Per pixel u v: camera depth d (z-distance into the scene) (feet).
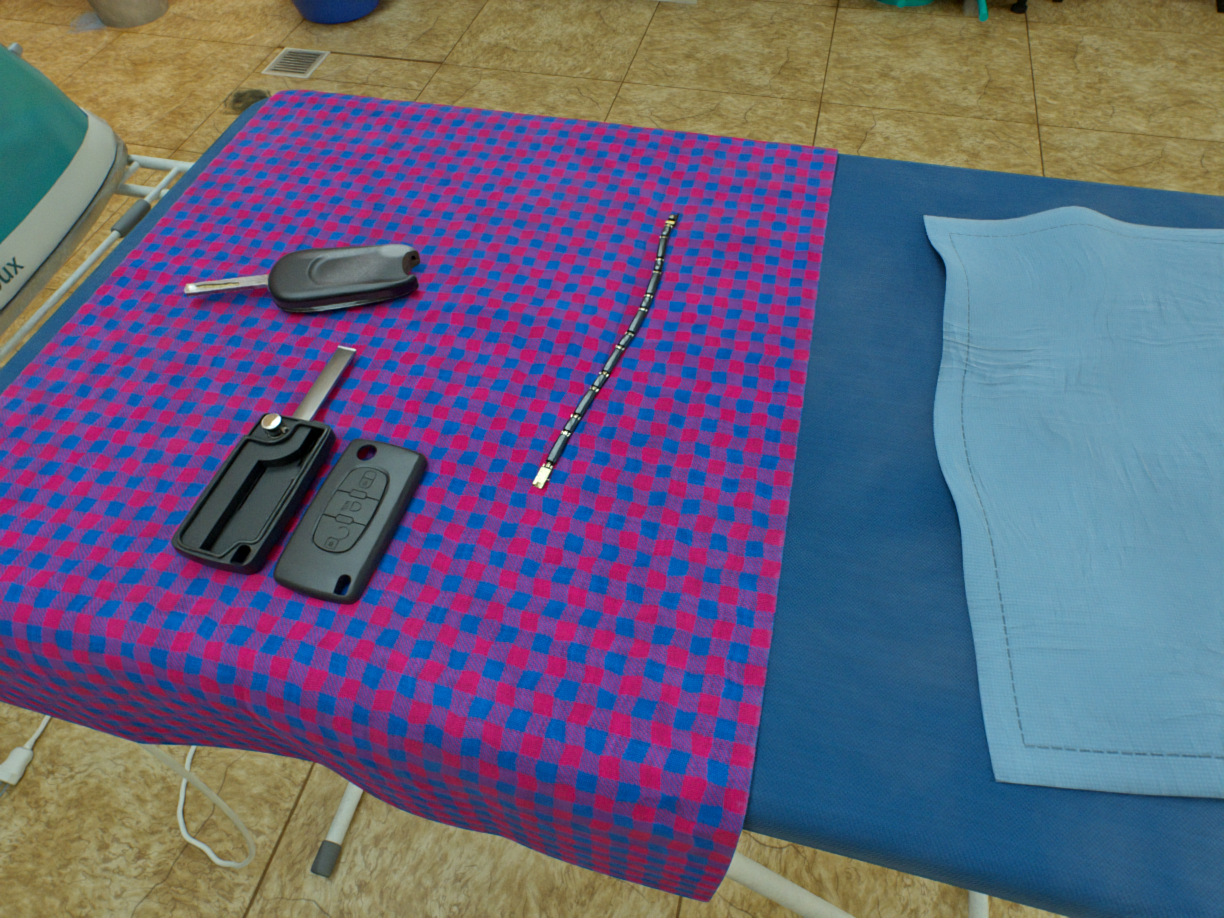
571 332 1.235
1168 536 0.995
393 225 1.425
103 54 7.793
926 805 0.822
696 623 0.949
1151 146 6.237
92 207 1.589
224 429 1.156
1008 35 7.342
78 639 0.976
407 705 0.899
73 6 8.447
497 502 1.063
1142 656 0.897
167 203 1.497
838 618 0.949
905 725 0.871
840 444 1.102
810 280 1.297
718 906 3.252
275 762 3.664
